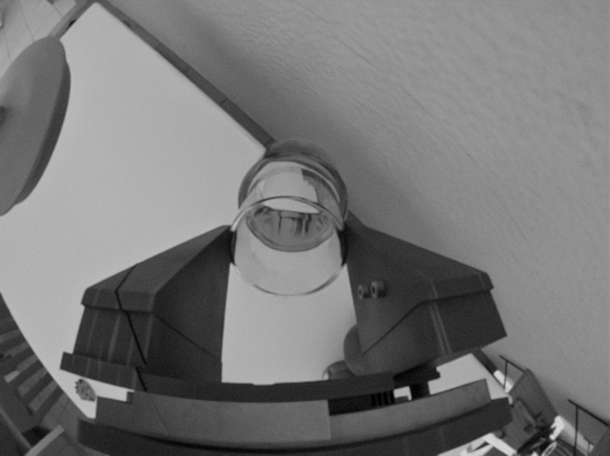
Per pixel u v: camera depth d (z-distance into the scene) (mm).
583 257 172
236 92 822
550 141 139
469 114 198
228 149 294
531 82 119
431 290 57
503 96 150
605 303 162
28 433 803
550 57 91
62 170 280
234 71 628
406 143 332
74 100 279
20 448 563
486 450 1112
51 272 280
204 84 1014
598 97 78
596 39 54
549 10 67
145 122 287
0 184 69
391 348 73
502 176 221
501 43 115
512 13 90
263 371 297
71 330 282
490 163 224
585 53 67
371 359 93
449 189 333
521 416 582
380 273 84
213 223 293
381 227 847
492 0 93
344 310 301
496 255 348
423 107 244
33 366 378
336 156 619
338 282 301
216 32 460
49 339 279
